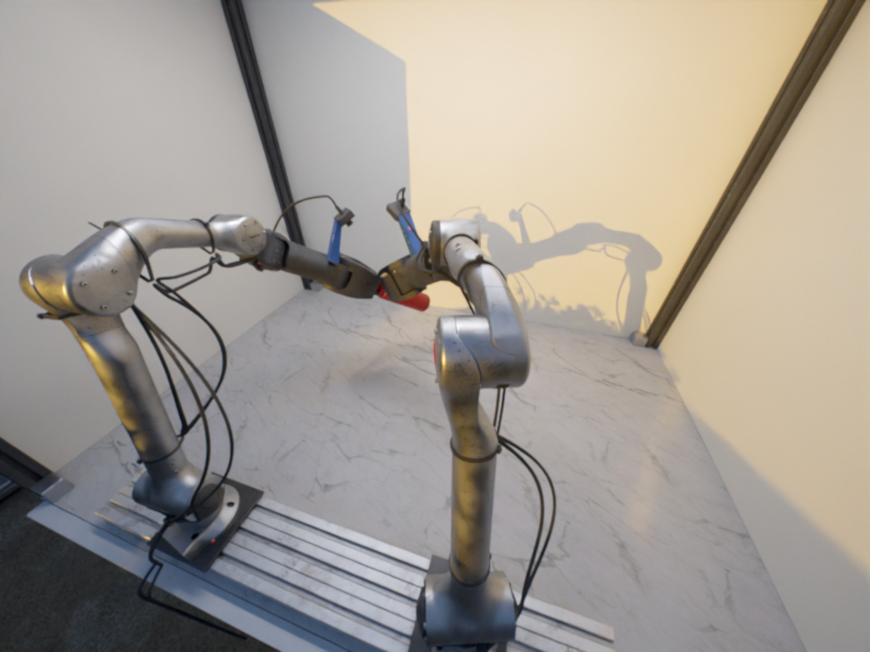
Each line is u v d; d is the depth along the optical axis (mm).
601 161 780
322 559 486
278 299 1185
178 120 746
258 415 767
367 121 889
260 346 996
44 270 296
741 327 659
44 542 1192
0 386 545
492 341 223
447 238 375
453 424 259
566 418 766
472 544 296
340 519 570
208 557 481
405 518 573
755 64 609
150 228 366
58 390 621
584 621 427
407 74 793
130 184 677
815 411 477
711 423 696
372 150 933
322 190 1062
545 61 700
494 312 232
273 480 630
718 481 634
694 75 643
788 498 494
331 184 1039
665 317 927
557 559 521
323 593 451
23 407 577
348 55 807
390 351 979
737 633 444
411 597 449
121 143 649
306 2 766
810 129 574
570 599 477
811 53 556
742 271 685
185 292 837
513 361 222
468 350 221
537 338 1043
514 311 234
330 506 589
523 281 1039
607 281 954
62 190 577
